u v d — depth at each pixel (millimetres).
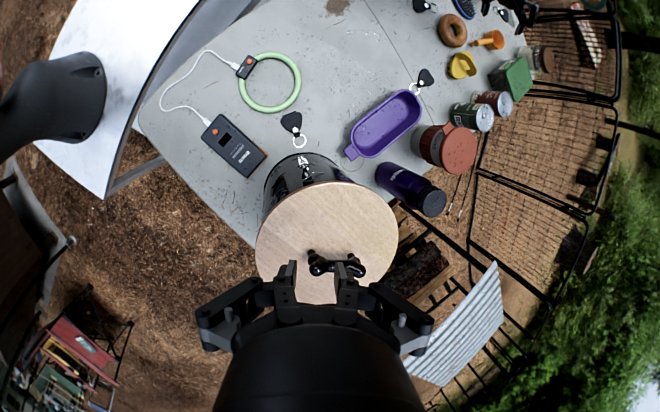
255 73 432
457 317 746
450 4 476
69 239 882
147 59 334
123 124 366
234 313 117
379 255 361
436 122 607
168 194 1092
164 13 304
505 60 584
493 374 5123
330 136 537
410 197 459
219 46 383
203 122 424
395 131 559
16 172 500
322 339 64
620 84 561
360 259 352
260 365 53
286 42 424
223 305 110
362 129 550
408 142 605
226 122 433
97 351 900
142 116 378
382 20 458
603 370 2483
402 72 525
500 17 527
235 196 520
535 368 3913
